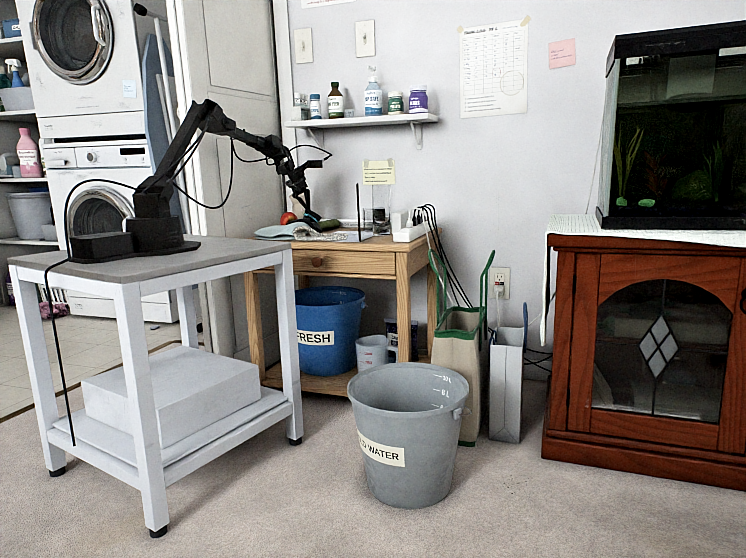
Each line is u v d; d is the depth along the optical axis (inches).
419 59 70.55
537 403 67.40
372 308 81.08
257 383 56.70
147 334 100.76
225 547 43.70
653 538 43.36
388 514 47.04
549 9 64.15
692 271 47.04
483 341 60.98
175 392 50.27
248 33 71.76
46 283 44.22
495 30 66.63
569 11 63.49
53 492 52.12
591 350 51.50
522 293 72.75
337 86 71.89
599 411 52.59
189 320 65.93
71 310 114.24
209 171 66.36
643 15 61.11
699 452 50.02
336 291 77.61
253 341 68.94
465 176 71.87
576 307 51.07
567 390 53.00
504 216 71.28
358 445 58.63
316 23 74.24
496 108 68.56
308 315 67.90
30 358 51.67
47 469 56.17
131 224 49.67
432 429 44.81
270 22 76.08
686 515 46.01
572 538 43.53
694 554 41.60
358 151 76.27
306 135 78.47
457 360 55.83
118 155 100.46
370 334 82.20
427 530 44.88
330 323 68.21
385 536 44.32
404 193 75.31
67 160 104.70
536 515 46.39
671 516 45.92
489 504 48.01
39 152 115.90
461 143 71.09
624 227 49.60
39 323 51.63
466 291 75.40
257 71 74.01
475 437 57.39
